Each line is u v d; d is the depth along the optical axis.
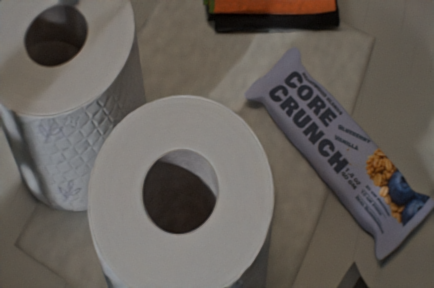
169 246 0.342
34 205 0.466
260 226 0.347
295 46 0.532
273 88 0.494
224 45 0.534
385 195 0.446
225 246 0.341
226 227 0.347
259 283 0.374
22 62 0.404
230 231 0.346
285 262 0.441
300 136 0.473
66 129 0.394
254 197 0.355
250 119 0.498
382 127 0.494
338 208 0.461
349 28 0.541
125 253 0.340
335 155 0.462
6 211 0.463
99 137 0.414
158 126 0.378
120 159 0.368
